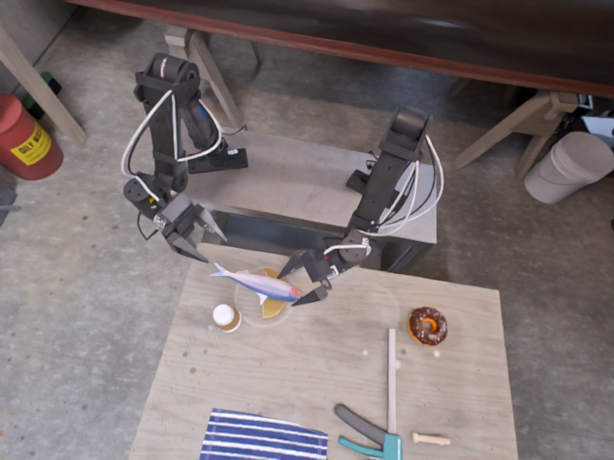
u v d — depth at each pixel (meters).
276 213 1.000
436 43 1.420
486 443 0.768
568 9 1.355
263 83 2.363
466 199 2.070
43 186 1.863
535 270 1.894
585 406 1.596
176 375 0.775
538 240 1.984
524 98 2.508
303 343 0.831
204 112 0.817
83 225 1.782
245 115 2.218
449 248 1.909
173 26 1.539
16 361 1.476
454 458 0.750
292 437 0.736
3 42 1.421
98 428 1.394
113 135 2.056
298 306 0.870
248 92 2.312
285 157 1.094
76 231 1.764
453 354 0.850
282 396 0.775
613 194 2.189
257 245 1.545
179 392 0.761
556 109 1.573
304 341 0.833
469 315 0.899
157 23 2.548
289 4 1.375
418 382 0.814
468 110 2.420
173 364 0.785
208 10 1.455
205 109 0.794
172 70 0.667
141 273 1.695
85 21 2.489
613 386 1.648
